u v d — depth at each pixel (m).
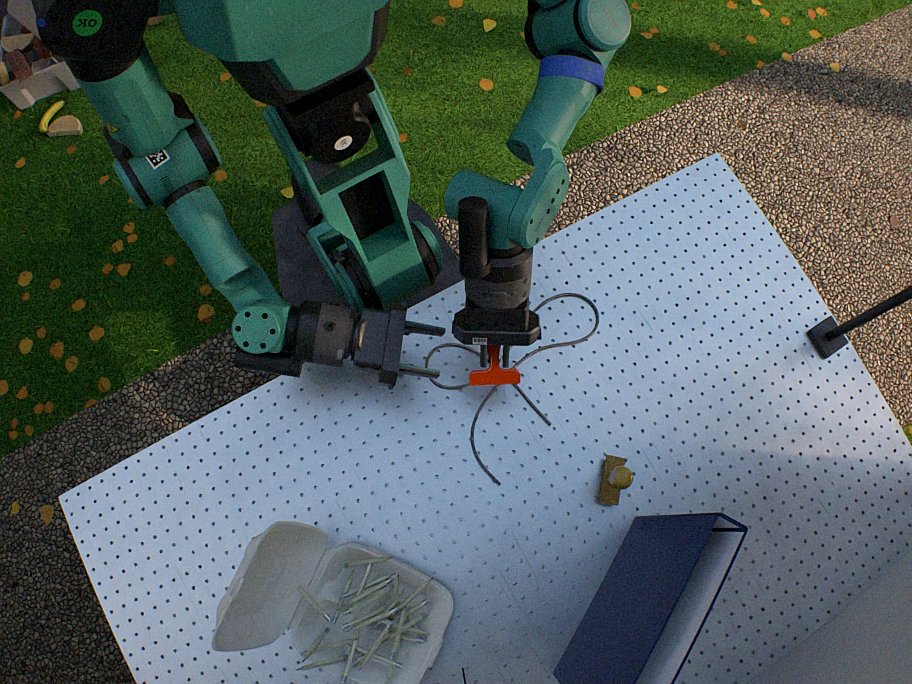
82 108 2.007
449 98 2.004
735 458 0.990
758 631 0.918
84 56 0.551
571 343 1.035
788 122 2.002
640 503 0.971
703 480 0.981
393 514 0.966
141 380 1.746
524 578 0.941
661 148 1.960
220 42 0.598
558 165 0.705
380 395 1.016
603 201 1.905
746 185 1.929
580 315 1.054
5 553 1.604
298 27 0.626
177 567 0.939
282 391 1.016
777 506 0.969
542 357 1.034
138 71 0.631
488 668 0.904
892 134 2.006
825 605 0.924
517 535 0.958
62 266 1.844
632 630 0.702
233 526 0.958
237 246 0.837
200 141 0.766
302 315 0.844
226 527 0.957
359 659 0.884
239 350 0.864
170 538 0.951
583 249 1.086
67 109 2.008
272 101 0.761
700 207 1.111
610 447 0.995
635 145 1.962
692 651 0.909
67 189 1.918
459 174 0.751
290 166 0.940
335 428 1.001
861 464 0.986
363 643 0.902
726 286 1.070
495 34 2.081
